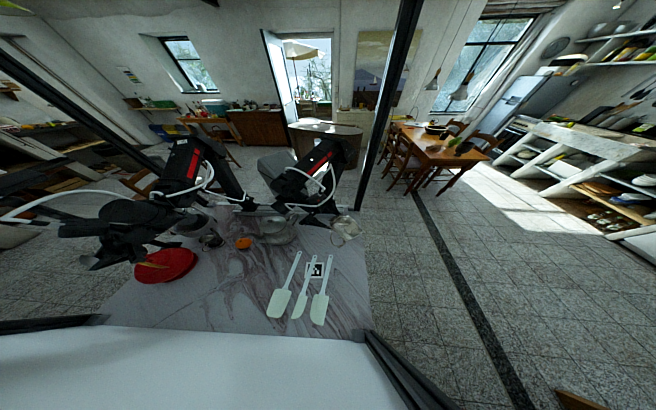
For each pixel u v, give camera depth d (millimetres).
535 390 807
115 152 2366
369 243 1513
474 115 2998
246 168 2753
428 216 1787
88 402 150
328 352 308
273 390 181
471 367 872
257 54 2432
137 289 498
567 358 895
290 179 394
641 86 1685
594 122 1907
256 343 340
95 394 161
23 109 2189
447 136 1771
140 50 2500
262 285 503
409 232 1612
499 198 2024
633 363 876
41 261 1406
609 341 949
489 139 1671
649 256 1328
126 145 486
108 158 2382
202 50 2441
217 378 200
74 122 2358
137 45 2449
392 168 2690
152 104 3172
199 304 463
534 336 970
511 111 2435
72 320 399
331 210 520
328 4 1956
